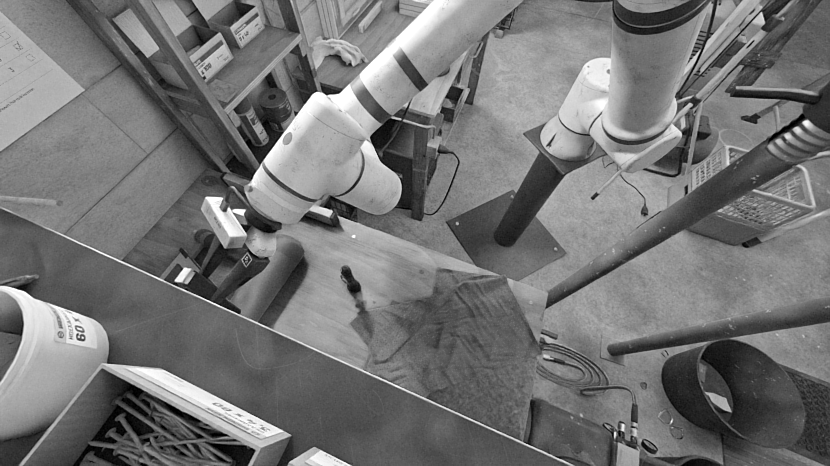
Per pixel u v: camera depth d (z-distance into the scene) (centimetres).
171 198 95.6
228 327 34.0
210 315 34.6
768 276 178.6
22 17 56.1
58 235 39.0
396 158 156.5
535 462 28.7
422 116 119.2
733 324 96.5
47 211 68.6
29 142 62.3
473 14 49.6
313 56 127.0
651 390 149.2
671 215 68.9
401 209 196.2
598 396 147.6
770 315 86.7
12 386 23.7
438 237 187.1
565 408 145.0
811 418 143.9
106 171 76.7
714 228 182.4
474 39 53.3
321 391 31.1
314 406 30.5
